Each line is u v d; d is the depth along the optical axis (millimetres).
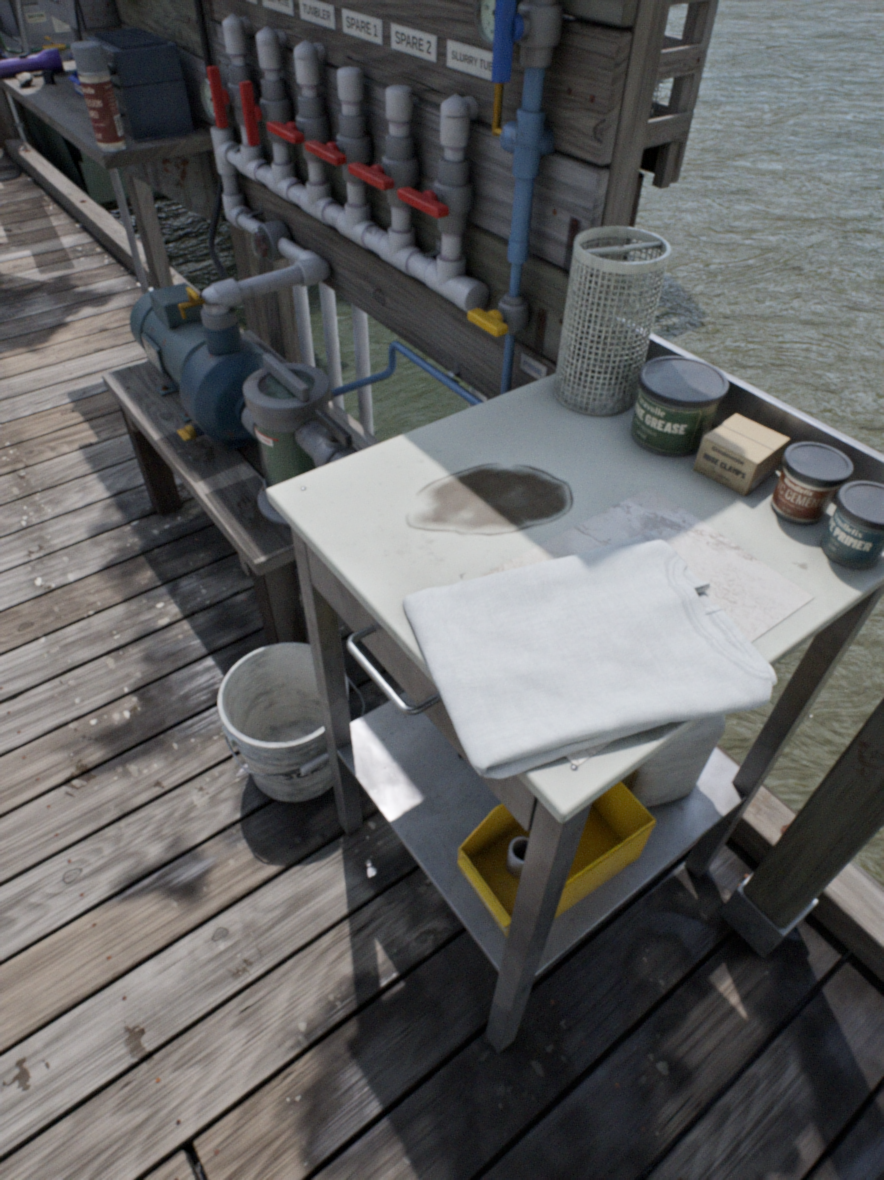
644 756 653
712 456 906
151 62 1727
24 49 4090
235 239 2082
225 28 1434
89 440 2414
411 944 1351
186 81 1871
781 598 783
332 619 1053
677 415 910
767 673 706
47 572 1995
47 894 1404
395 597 778
